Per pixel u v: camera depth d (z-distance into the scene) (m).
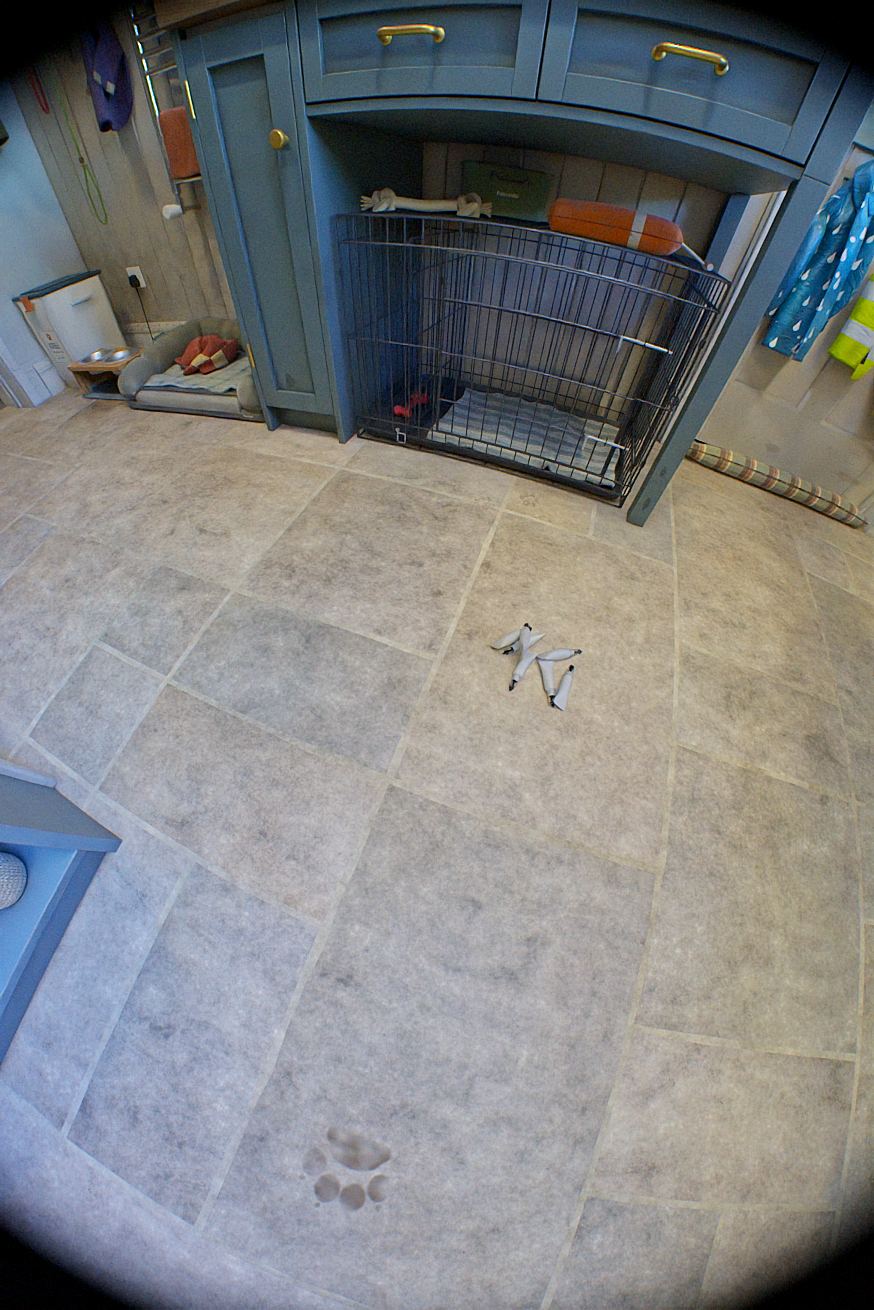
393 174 0.625
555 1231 0.253
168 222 0.914
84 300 1.017
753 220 0.571
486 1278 0.222
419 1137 0.314
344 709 0.597
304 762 0.549
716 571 0.823
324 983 0.403
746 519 0.954
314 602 0.699
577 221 0.493
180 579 0.712
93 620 0.649
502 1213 0.266
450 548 0.789
